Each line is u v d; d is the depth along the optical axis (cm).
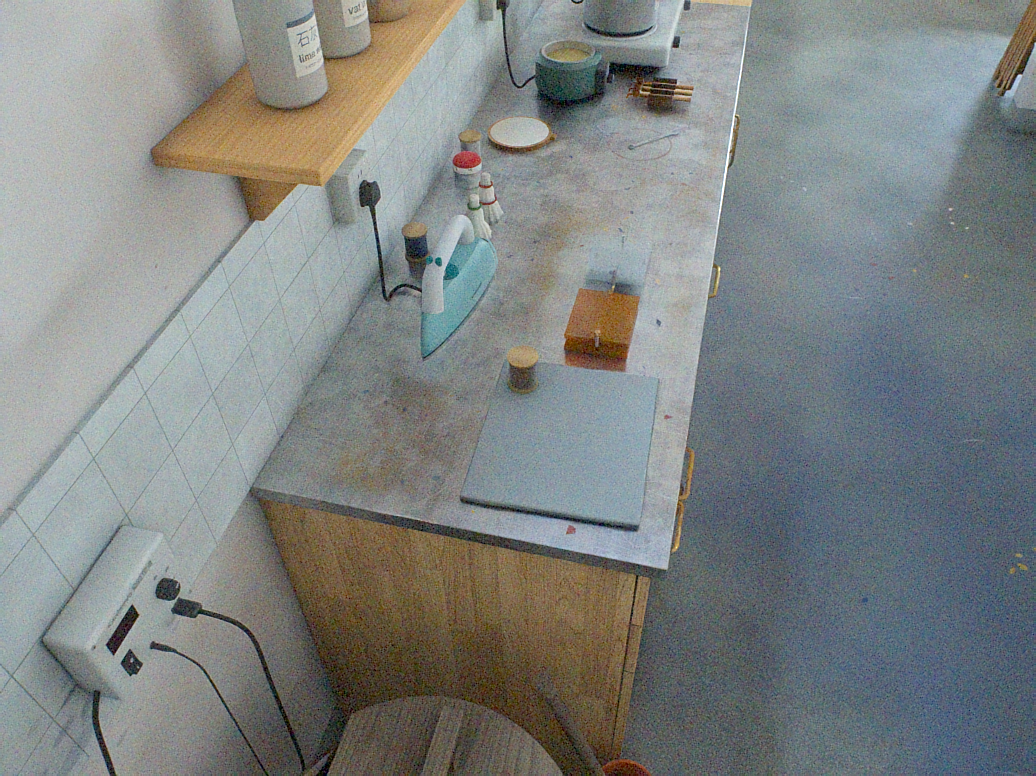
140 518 98.7
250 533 127.8
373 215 140.2
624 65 222.1
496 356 143.0
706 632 199.8
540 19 244.6
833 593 206.5
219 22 99.4
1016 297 285.3
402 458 127.4
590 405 132.8
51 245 79.4
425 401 135.8
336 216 137.2
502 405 133.2
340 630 153.1
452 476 124.7
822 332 274.6
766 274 296.9
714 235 166.8
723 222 320.1
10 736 83.5
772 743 181.0
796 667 193.1
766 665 193.6
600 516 117.6
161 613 96.3
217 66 100.4
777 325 277.5
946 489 228.4
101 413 89.0
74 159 80.5
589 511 118.2
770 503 226.2
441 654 149.7
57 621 86.5
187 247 100.4
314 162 88.4
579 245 165.3
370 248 153.8
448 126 186.2
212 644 121.9
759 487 230.1
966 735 181.4
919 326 275.8
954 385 256.3
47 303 80.1
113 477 92.6
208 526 114.0
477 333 147.3
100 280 86.7
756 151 356.9
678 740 181.9
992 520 220.9
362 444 129.5
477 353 143.7
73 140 80.0
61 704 90.3
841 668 192.7
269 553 135.3
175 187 96.3
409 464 126.5
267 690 143.0
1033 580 208.0
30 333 78.6
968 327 275.0
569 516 118.5
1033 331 273.0
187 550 109.8
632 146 191.9
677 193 177.8
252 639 102.9
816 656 194.9
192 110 97.1
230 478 117.6
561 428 129.4
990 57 416.9
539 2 250.5
